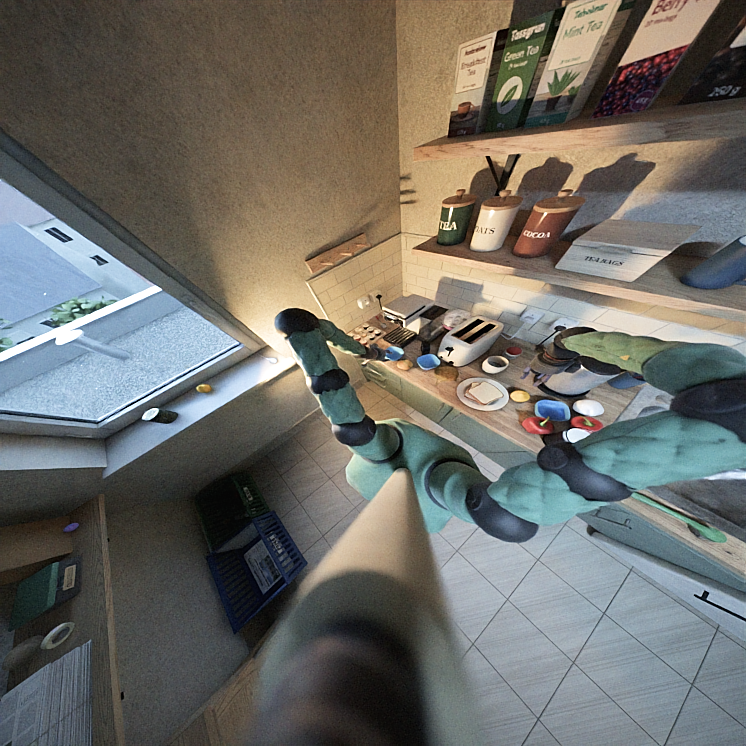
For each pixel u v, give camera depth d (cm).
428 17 46.8
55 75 32.4
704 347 25.8
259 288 75.2
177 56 37.1
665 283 45.3
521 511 32.6
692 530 54.1
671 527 55.0
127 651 77.5
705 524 54.3
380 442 53.8
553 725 84.2
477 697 91.0
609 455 26.5
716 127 27.7
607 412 74.2
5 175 42.8
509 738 84.2
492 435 95.2
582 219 56.1
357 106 56.7
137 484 107.9
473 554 118.0
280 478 162.7
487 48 37.9
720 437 20.3
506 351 91.8
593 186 50.5
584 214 55.1
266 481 163.2
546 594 104.7
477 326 86.6
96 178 40.6
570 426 71.3
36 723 47.7
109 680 56.0
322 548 131.8
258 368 108.7
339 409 46.9
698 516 55.1
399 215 90.1
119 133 38.8
